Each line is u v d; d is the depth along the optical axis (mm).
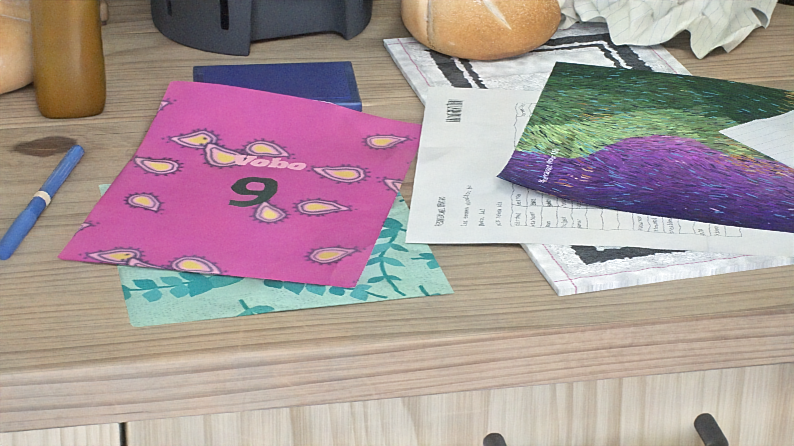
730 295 1041
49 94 1221
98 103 1232
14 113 1240
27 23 1257
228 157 1181
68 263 1062
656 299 1036
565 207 1119
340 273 1049
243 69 1274
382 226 1101
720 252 1073
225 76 1263
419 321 1011
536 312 1021
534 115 1235
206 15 1319
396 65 1319
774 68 1324
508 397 1055
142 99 1262
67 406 974
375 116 1229
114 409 980
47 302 1023
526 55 1326
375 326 1006
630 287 1047
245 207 1120
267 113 1220
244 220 1105
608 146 1193
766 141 1204
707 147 1194
